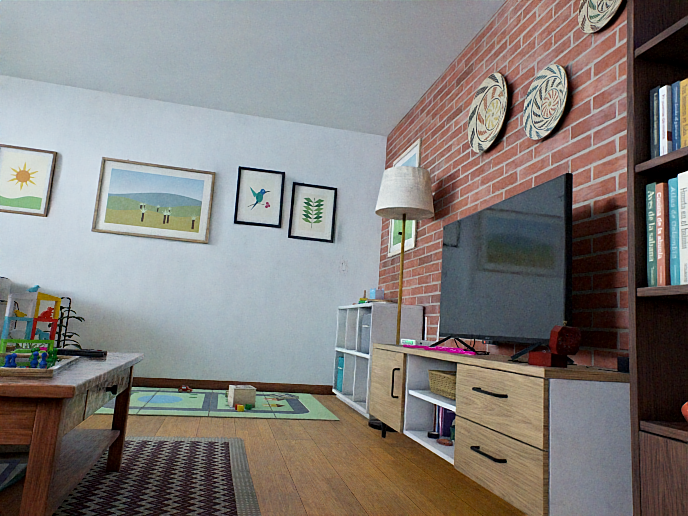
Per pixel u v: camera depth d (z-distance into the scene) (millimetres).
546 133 2214
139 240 4193
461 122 3185
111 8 3115
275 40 3322
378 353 2773
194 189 4329
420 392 2275
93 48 3598
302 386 4322
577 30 2145
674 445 1135
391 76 3678
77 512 1457
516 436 1441
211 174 4374
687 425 1211
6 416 1005
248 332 4293
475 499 1821
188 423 2786
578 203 2027
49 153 4116
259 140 4522
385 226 4552
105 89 4235
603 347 1818
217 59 3615
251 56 3541
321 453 2319
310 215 4524
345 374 3970
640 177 1328
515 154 2520
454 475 2113
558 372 1355
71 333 3997
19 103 4125
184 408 3186
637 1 1397
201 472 1904
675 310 1300
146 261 4184
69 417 1120
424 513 1640
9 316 1514
